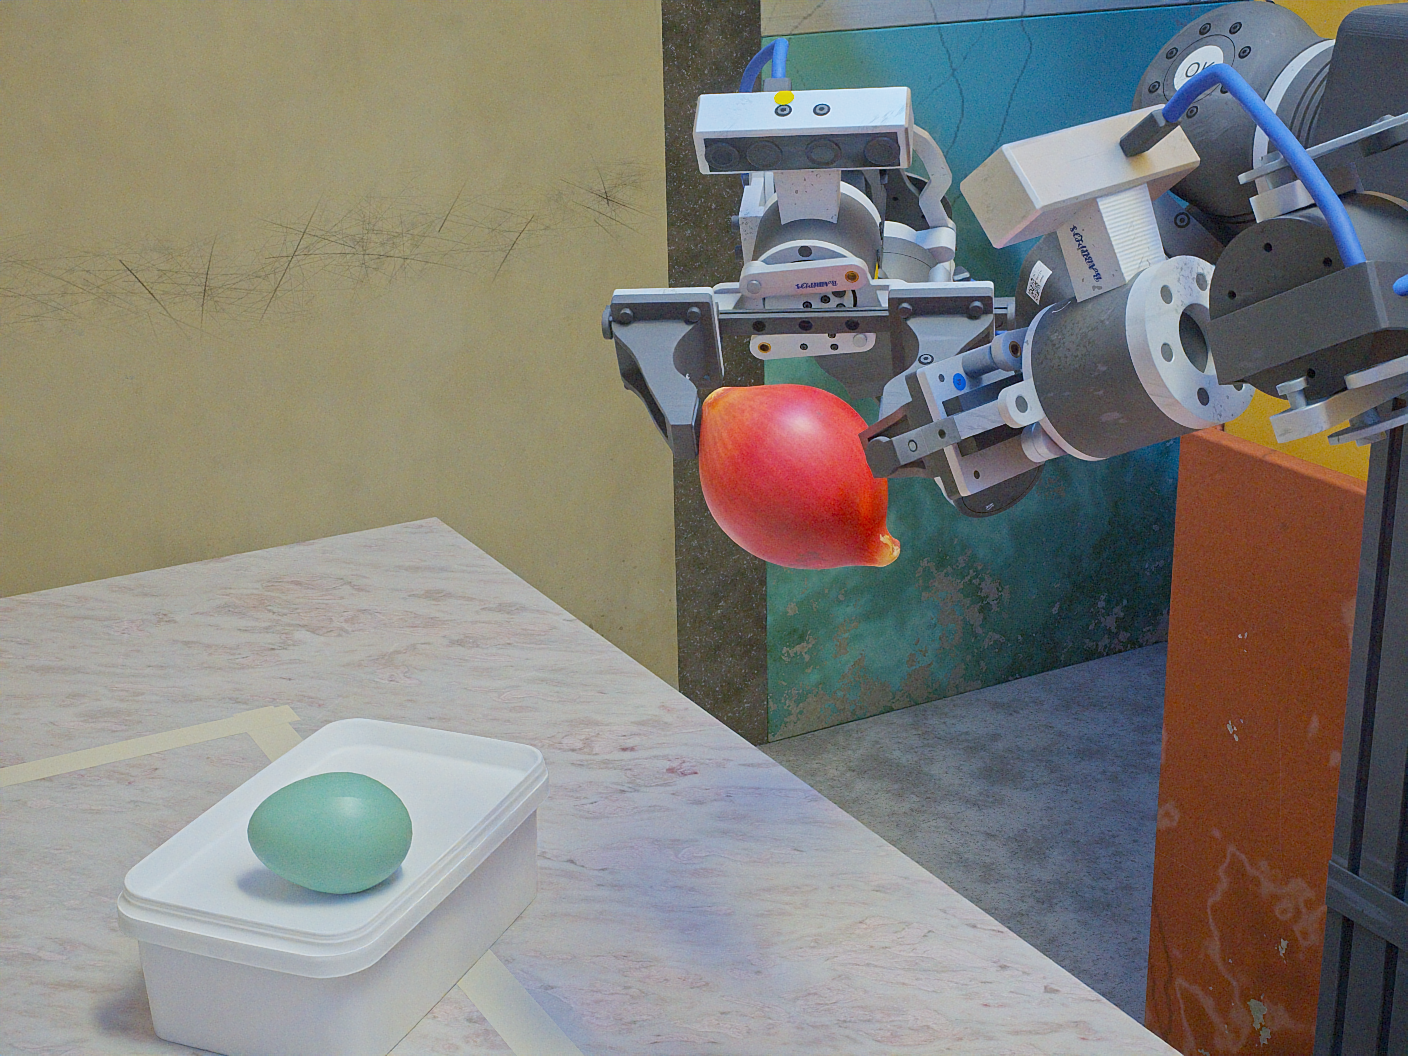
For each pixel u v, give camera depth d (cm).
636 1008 101.8
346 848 96.8
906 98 84.3
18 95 231.2
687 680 299.1
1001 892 265.3
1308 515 140.1
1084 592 332.1
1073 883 267.1
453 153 258.3
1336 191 62.2
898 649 316.7
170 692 140.4
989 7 290.8
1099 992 242.4
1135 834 279.5
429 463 269.0
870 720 316.5
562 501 280.4
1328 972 108.0
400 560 164.6
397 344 262.0
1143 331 64.2
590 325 274.6
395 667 143.7
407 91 253.0
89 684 142.0
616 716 135.1
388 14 249.1
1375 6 91.4
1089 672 332.4
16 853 118.7
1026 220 64.0
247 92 243.6
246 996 96.4
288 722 135.2
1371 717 103.0
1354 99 91.8
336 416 260.8
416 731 114.1
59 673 143.9
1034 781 295.4
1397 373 58.4
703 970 105.1
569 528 282.1
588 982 104.2
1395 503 99.2
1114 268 66.1
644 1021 100.7
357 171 252.9
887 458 65.3
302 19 244.2
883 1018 100.5
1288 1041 151.7
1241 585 147.4
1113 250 65.8
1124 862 272.2
